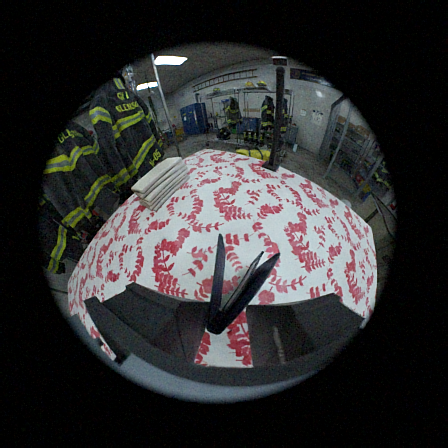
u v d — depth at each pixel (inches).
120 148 14.36
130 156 17.87
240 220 9.00
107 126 7.77
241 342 3.79
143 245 8.60
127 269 7.24
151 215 10.71
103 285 6.04
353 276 3.72
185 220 9.68
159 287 6.38
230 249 7.67
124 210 12.34
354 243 5.30
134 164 19.68
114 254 8.24
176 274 6.94
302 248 6.76
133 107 11.85
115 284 6.29
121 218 11.43
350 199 46.81
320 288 4.60
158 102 141.70
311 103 48.64
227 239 8.15
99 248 8.89
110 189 20.07
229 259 7.25
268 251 7.17
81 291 4.86
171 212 10.51
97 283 6.06
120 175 15.65
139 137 18.62
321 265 5.56
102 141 8.39
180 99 156.03
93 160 12.16
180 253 7.88
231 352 3.39
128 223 10.60
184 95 141.24
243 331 4.27
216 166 14.99
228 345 3.75
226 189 11.50
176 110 194.76
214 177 13.18
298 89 42.95
